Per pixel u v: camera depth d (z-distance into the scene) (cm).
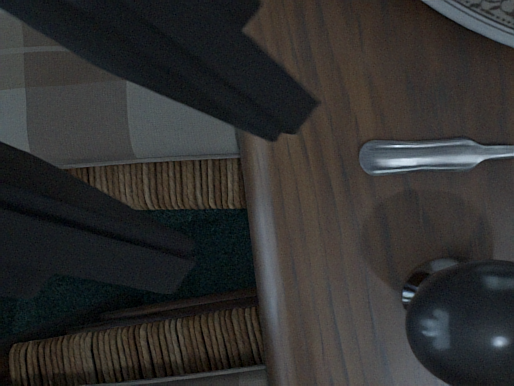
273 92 7.5
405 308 30.7
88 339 63.5
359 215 32.1
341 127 32.4
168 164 62.7
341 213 32.2
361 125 32.3
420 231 31.9
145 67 7.1
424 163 31.5
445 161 31.3
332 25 32.6
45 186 6.7
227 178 62.4
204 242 109.2
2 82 58.6
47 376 63.2
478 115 31.8
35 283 7.7
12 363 63.8
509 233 31.5
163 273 7.9
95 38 6.7
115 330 64.0
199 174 62.7
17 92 58.4
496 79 31.8
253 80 7.1
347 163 32.3
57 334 75.4
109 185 63.4
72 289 110.9
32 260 6.2
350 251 32.1
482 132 31.7
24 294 7.7
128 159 59.5
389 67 32.3
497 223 31.5
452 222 31.7
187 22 6.0
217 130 57.0
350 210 32.2
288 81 7.6
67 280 111.1
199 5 6.0
